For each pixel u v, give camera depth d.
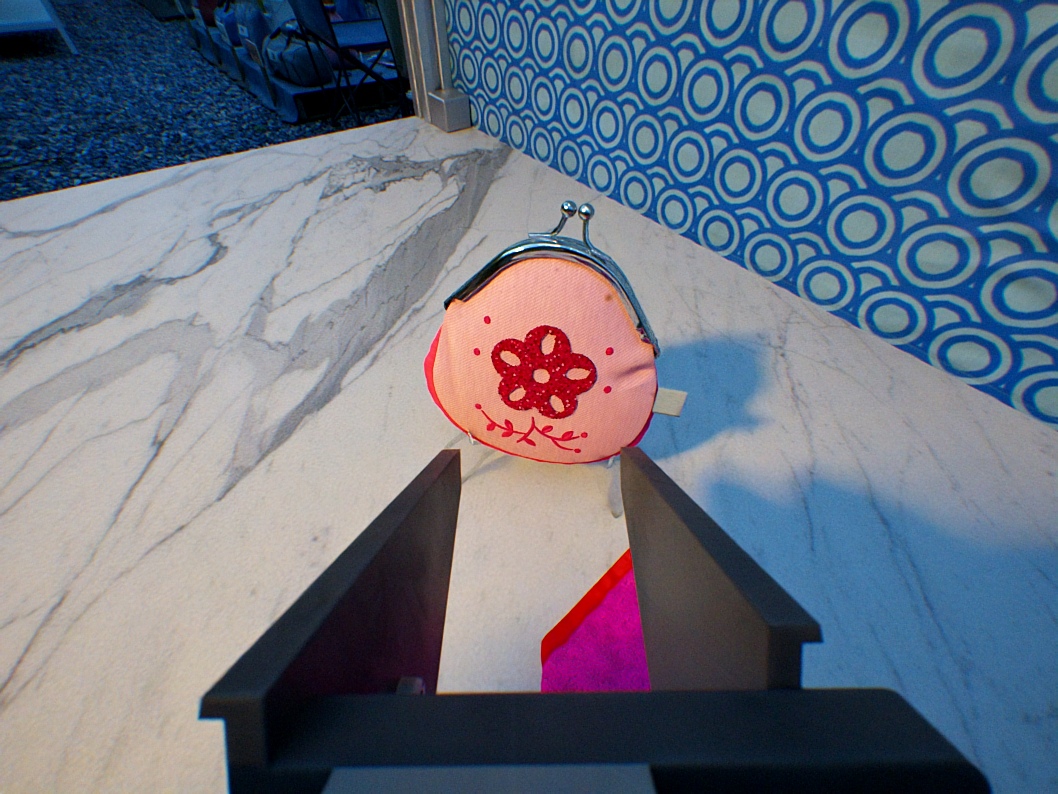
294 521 0.213
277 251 0.370
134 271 0.347
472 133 0.563
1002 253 0.245
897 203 0.271
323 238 0.386
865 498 0.228
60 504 0.216
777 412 0.265
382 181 0.464
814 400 0.272
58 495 0.219
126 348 0.289
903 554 0.209
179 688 0.168
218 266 0.354
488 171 0.487
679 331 0.313
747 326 0.319
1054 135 0.213
